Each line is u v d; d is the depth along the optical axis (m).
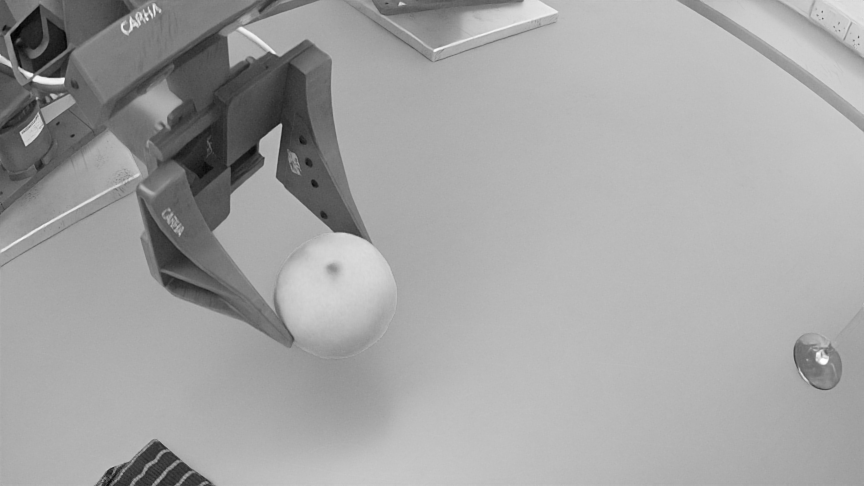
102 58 0.177
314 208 0.348
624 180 0.554
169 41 0.194
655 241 0.507
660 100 0.649
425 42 0.656
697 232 0.518
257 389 0.398
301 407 0.392
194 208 0.249
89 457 0.348
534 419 0.397
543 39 0.713
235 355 0.413
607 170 0.561
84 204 0.476
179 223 0.244
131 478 0.334
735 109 0.658
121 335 0.414
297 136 0.309
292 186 0.348
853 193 0.582
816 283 0.488
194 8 0.201
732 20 1.922
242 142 0.289
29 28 0.267
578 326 0.447
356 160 0.548
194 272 0.290
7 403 0.362
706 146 0.602
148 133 0.270
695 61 0.722
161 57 0.192
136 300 0.435
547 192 0.536
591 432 0.392
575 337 0.440
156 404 0.382
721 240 0.514
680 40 0.756
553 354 0.430
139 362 0.401
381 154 0.555
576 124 0.604
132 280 0.447
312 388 0.402
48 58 0.277
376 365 0.417
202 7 0.203
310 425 0.384
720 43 0.770
